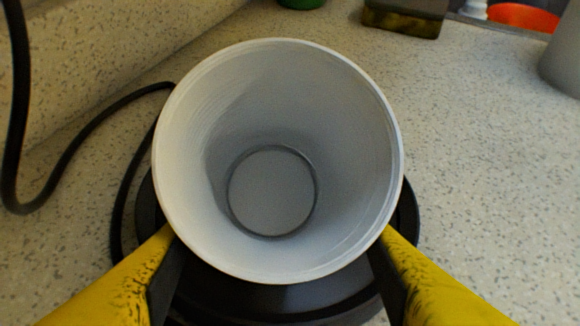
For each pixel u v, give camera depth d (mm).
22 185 298
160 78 410
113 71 375
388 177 122
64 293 239
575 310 249
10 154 193
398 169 119
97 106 371
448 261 270
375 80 430
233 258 120
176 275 117
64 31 316
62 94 333
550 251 281
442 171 333
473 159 346
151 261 105
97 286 93
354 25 525
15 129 188
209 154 163
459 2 994
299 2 540
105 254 260
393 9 498
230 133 171
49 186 289
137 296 92
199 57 445
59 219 278
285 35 494
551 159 352
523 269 269
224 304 221
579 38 404
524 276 265
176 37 441
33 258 255
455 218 297
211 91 133
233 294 227
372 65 453
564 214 306
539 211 307
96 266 253
